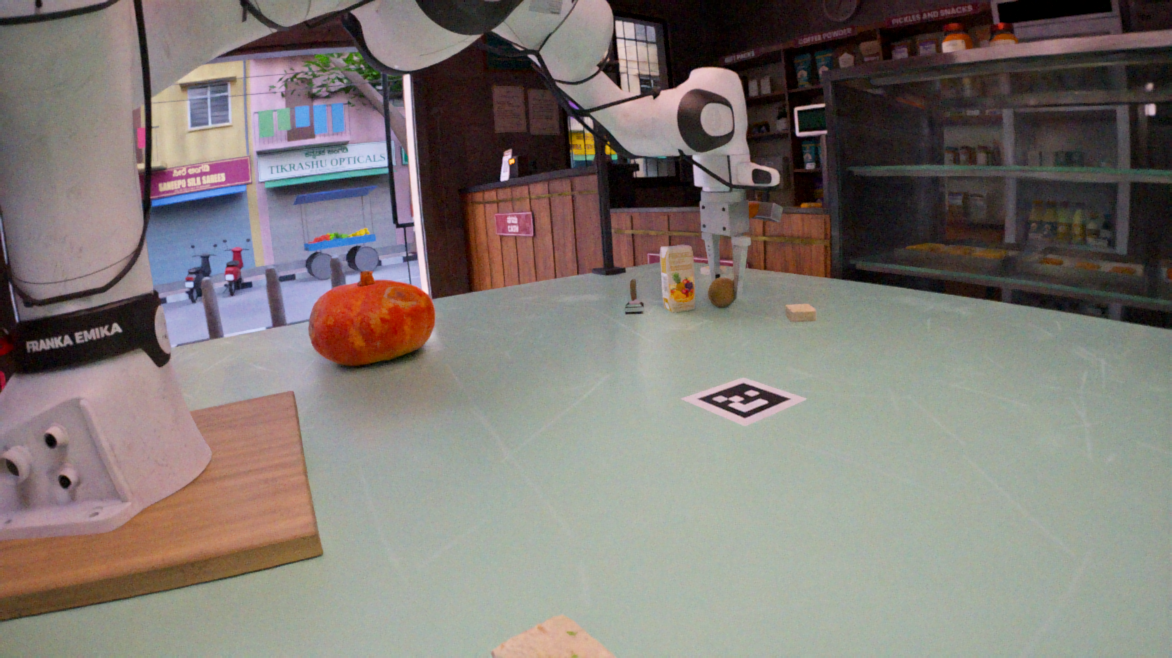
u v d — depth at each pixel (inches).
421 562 10.72
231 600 8.95
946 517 9.88
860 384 18.45
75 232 9.80
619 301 37.50
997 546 8.45
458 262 124.21
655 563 10.30
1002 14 67.29
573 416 18.42
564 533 11.67
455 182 120.74
